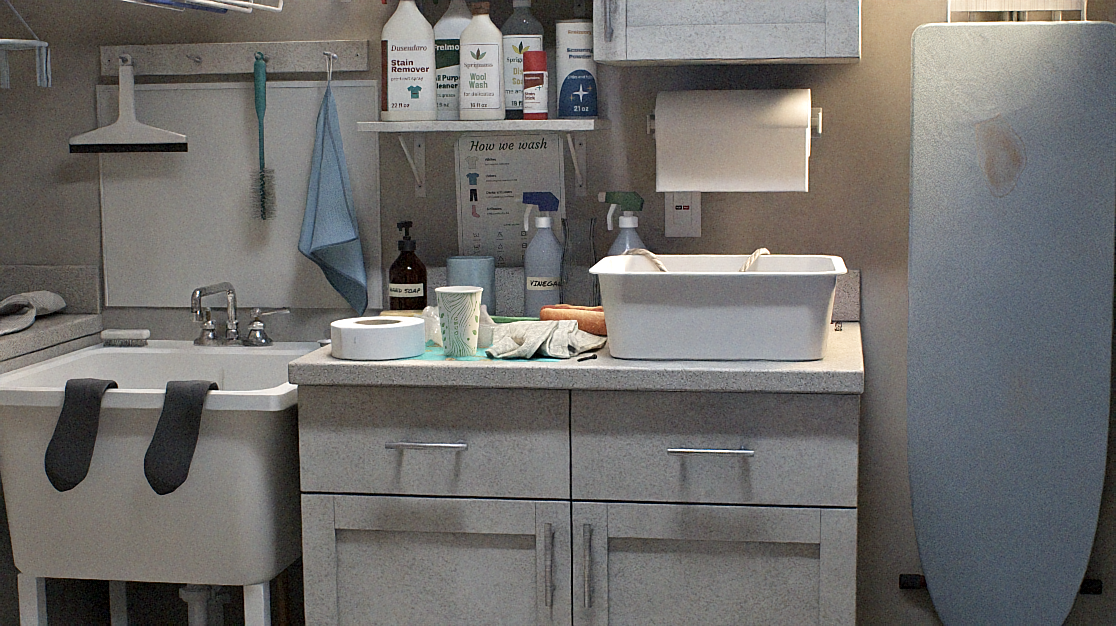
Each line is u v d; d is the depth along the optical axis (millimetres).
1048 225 3034
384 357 2745
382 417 2751
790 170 3048
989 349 3079
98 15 3389
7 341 3063
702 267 2973
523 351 2723
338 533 2797
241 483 2821
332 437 2770
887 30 3133
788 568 2676
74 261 3462
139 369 3326
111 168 3418
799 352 2676
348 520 2783
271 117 3348
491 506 2738
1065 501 3091
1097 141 3001
